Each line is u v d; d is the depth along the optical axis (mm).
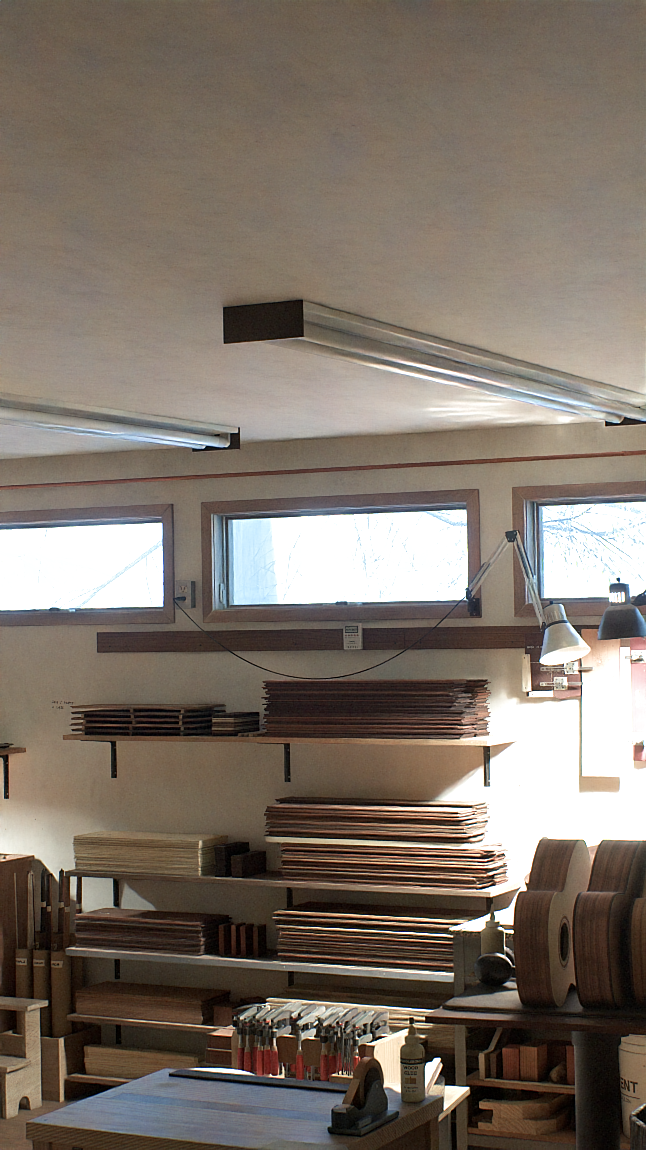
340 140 2905
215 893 7925
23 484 8358
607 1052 5314
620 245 3775
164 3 2243
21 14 2273
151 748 8065
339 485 7703
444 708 7192
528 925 5224
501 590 7400
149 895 8061
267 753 7828
